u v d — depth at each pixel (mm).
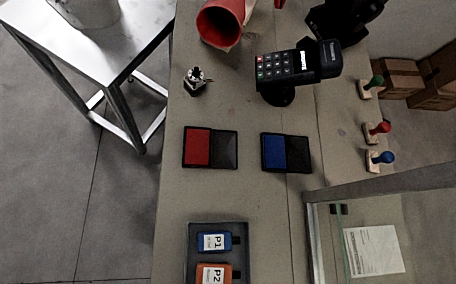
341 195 431
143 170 1396
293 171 574
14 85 1394
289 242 529
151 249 1278
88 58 693
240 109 607
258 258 505
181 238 486
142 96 1536
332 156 620
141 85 1558
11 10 690
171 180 517
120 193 1332
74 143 1363
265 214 537
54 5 713
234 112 601
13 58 1441
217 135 569
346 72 722
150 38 757
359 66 741
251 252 506
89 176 1326
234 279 479
